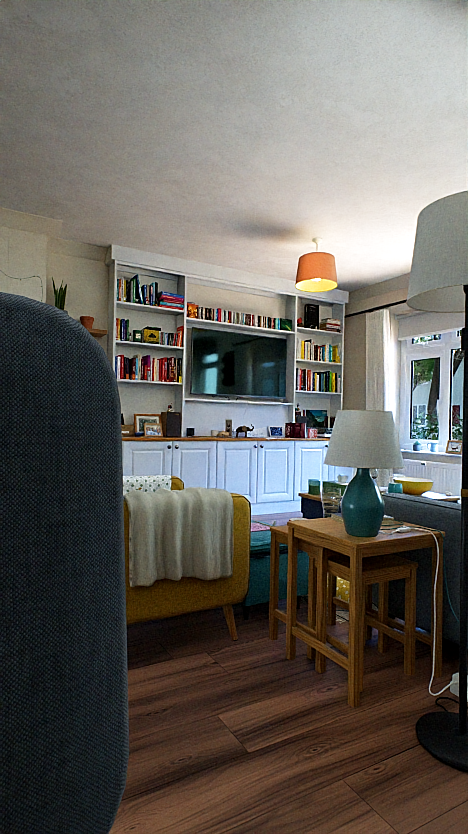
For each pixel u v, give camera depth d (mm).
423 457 4883
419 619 1934
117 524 392
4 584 327
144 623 2174
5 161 2990
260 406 5249
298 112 2451
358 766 1306
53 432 358
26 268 3820
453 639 1806
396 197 3335
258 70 2169
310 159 2878
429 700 1625
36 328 362
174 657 1870
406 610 1791
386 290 5331
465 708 1402
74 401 373
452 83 2231
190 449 4412
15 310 354
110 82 2269
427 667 1843
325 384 5613
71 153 2877
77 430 372
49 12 1896
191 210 3604
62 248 4306
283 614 1981
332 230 3918
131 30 1969
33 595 338
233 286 5170
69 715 348
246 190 3276
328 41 2001
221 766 1292
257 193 3315
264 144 2734
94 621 368
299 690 1662
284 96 2335
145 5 1851
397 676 1771
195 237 4129
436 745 1367
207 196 3375
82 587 363
